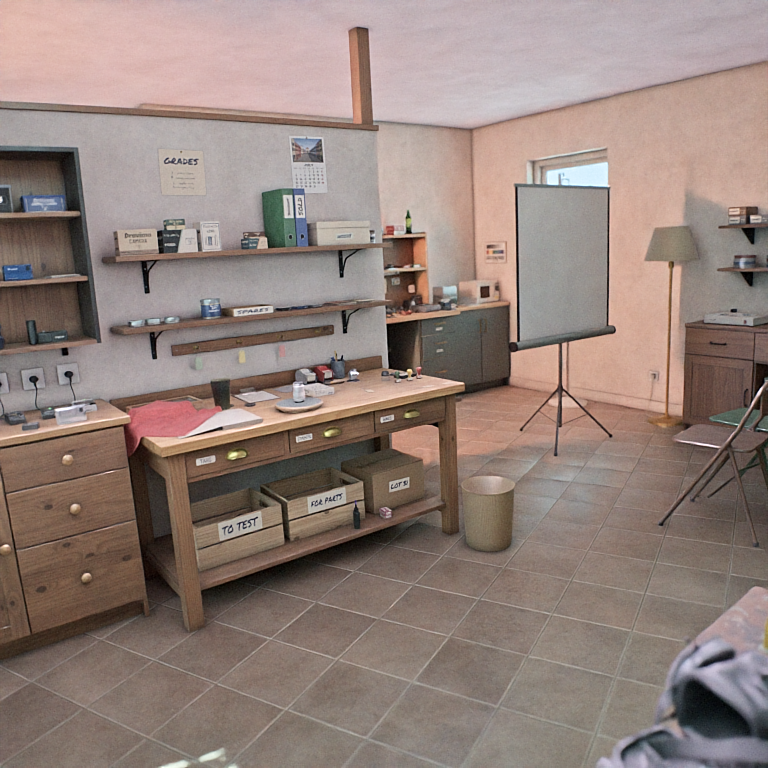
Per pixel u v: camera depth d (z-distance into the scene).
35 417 2.623
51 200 2.555
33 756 1.955
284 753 1.943
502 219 6.622
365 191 3.605
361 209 3.605
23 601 2.428
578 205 4.624
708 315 4.689
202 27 3.325
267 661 2.404
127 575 2.652
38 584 2.453
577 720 2.016
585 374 6.105
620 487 3.922
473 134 6.751
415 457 3.458
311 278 3.481
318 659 2.403
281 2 3.054
